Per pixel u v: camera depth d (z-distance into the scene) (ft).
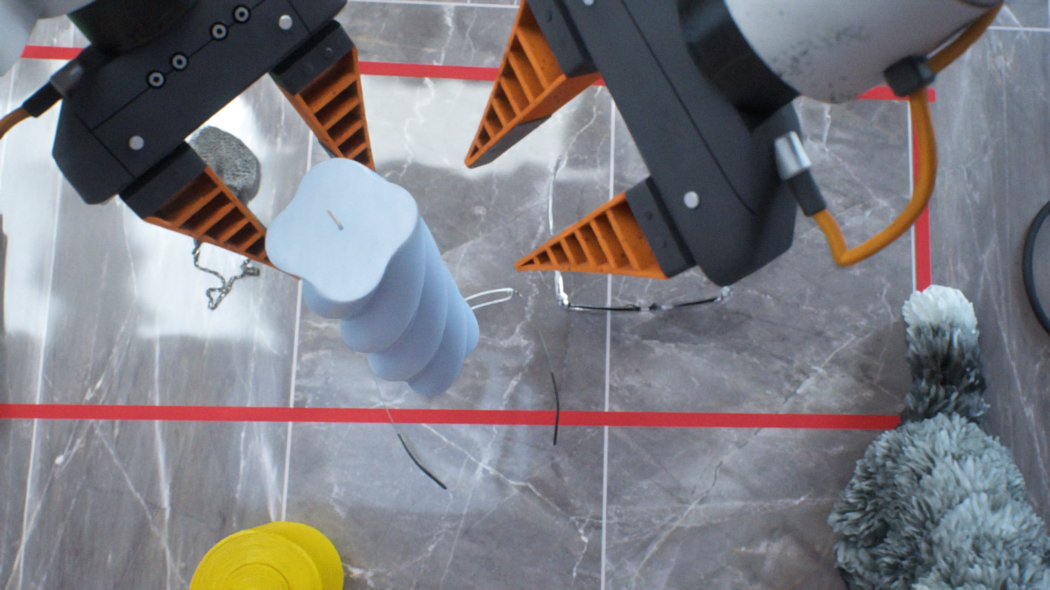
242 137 2.747
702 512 2.612
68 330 2.652
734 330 2.691
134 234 2.697
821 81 0.947
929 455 2.382
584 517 2.603
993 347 2.699
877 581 2.444
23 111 1.280
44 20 2.788
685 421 2.648
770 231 1.107
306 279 1.416
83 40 2.781
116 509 2.580
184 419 2.620
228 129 2.750
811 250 2.731
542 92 1.290
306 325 2.668
